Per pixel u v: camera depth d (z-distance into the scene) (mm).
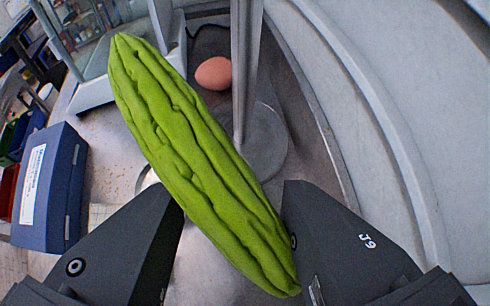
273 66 322
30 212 153
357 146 168
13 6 837
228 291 208
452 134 59
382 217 138
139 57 75
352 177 183
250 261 75
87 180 262
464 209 51
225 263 225
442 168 68
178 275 214
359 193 173
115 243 51
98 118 318
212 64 295
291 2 227
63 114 325
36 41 1105
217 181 71
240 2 107
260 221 74
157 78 73
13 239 128
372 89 104
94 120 316
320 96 222
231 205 71
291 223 83
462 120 51
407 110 91
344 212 70
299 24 226
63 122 220
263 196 80
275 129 294
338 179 184
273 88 349
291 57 261
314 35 199
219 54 393
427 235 66
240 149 278
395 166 120
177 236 84
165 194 81
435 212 68
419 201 74
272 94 344
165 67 79
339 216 68
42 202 163
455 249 53
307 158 255
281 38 283
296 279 80
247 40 134
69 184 221
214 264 223
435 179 74
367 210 160
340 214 69
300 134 266
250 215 72
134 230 58
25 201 159
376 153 142
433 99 69
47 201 165
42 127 1026
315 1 157
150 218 65
